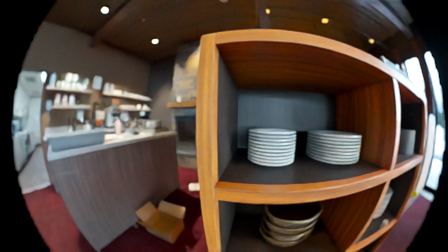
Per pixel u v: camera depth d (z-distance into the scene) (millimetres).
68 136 288
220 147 261
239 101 554
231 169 307
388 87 124
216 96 225
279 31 166
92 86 1415
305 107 492
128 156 807
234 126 453
